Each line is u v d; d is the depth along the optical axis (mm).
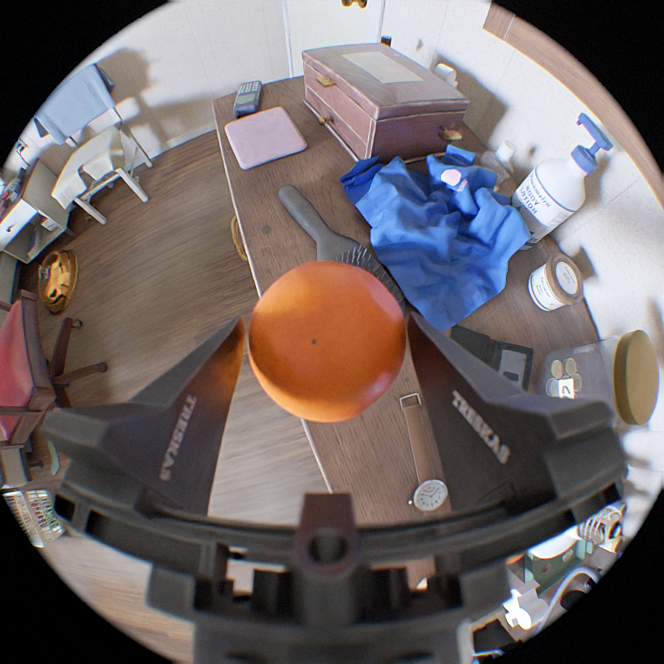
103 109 789
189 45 767
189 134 1375
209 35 758
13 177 650
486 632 165
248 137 347
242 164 333
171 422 62
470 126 383
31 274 1221
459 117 270
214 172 1332
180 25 614
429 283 294
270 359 99
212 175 1327
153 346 1108
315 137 354
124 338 1115
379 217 288
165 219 1263
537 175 213
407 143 299
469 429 70
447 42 282
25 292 669
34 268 1232
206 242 1223
